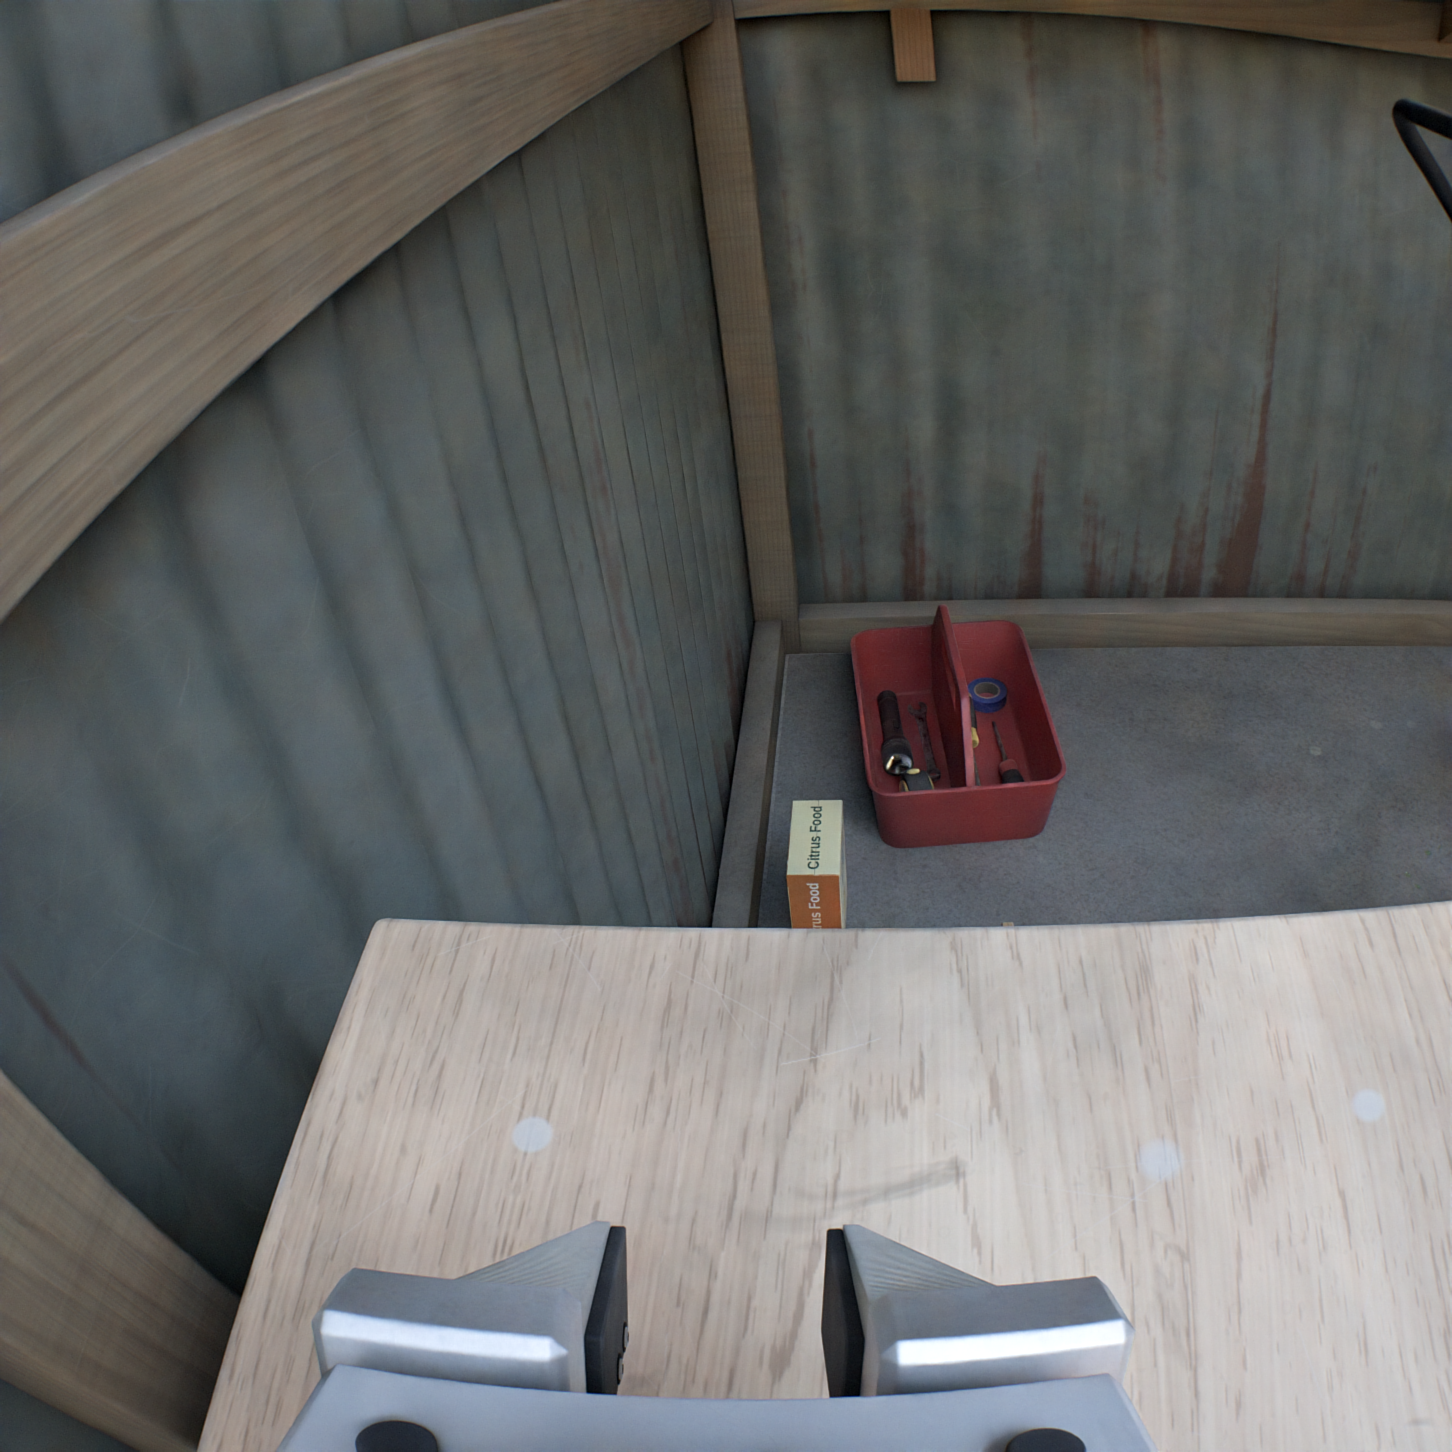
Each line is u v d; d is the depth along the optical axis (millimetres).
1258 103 1180
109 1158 273
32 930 267
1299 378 1432
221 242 261
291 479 421
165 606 322
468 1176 222
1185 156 1255
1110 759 1539
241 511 373
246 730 369
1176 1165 202
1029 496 1640
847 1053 237
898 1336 83
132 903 301
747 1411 73
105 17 253
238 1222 352
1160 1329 175
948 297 1452
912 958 254
